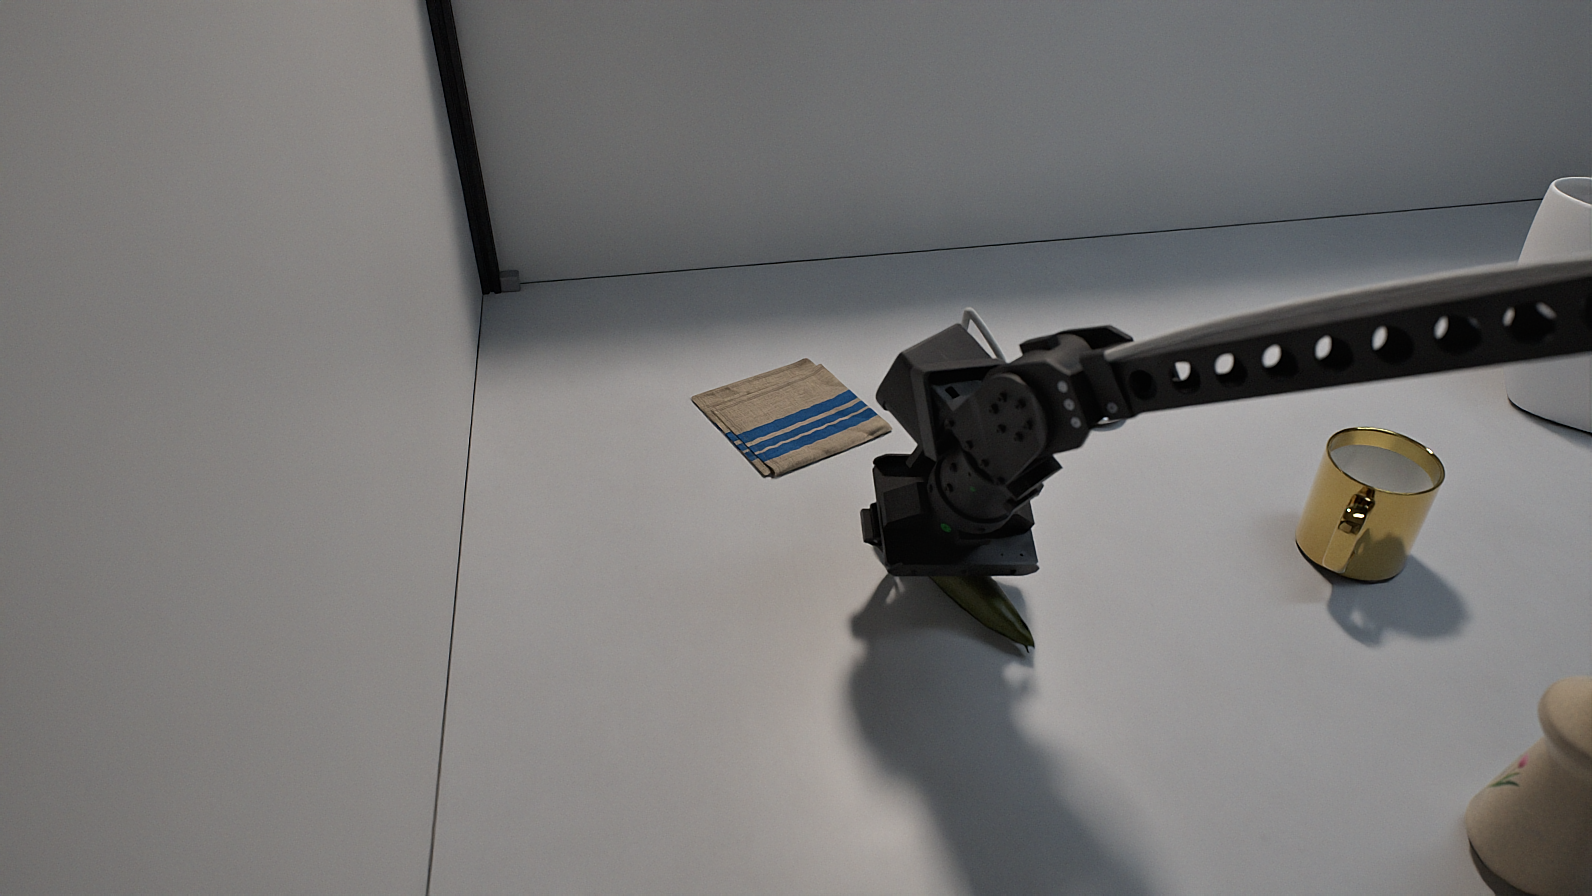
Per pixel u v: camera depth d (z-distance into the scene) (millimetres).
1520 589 862
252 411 443
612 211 1203
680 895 657
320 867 470
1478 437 1015
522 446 1000
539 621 831
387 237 740
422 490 768
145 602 334
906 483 819
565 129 1141
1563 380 999
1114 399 622
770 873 669
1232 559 887
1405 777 725
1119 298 1213
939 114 1202
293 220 528
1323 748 743
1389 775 727
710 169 1194
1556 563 885
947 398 718
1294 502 942
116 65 354
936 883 664
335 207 610
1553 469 979
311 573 498
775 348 1131
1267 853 681
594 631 823
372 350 662
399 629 656
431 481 804
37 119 301
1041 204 1289
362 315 646
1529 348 454
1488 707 771
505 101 1114
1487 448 1002
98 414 317
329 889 479
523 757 734
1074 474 971
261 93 500
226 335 424
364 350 642
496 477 965
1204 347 568
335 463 556
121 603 319
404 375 748
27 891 260
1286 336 532
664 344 1136
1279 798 712
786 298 1211
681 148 1174
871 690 780
